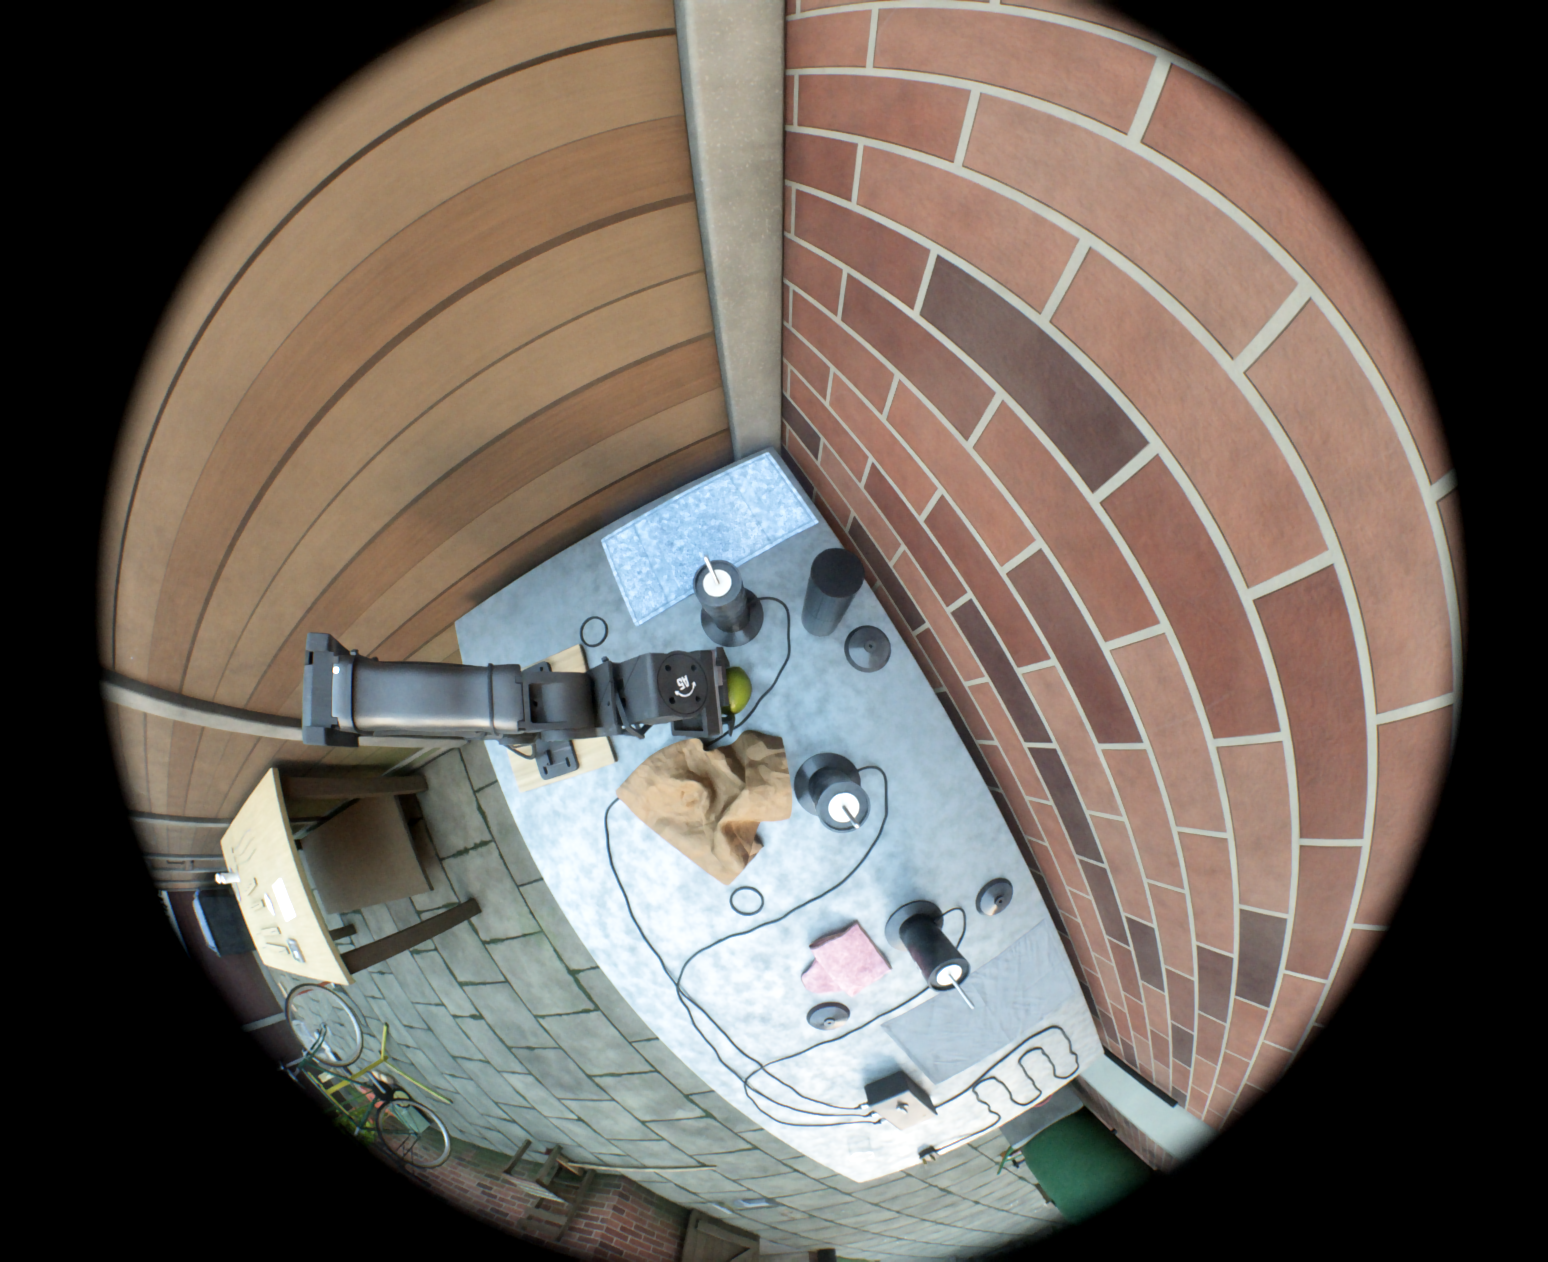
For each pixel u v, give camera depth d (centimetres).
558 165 16.1
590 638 59.6
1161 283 8.7
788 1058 36.8
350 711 15.8
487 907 104.2
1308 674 7.8
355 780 79.0
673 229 29.7
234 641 20.6
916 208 18.7
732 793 52.1
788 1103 32.2
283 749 45.6
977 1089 30.1
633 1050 85.6
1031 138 7.5
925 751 54.8
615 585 62.3
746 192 26.4
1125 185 5.9
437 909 99.5
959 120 9.4
